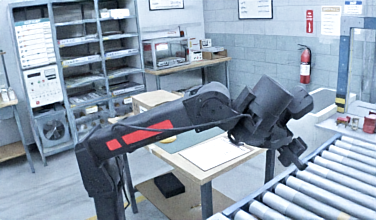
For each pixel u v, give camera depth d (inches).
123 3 142.32
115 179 19.40
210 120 16.57
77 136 127.30
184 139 60.53
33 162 124.86
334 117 63.69
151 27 163.18
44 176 112.05
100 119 146.05
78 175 112.10
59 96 118.72
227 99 16.35
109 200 20.02
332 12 115.00
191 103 16.93
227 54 178.70
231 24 168.51
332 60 122.12
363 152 47.23
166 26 169.24
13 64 123.16
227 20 170.23
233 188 96.88
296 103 17.95
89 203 93.33
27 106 115.84
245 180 100.95
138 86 140.04
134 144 18.14
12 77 124.24
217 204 73.99
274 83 15.90
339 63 62.52
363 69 100.73
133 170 114.02
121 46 155.19
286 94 15.88
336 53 119.46
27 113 132.69
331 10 115.09
